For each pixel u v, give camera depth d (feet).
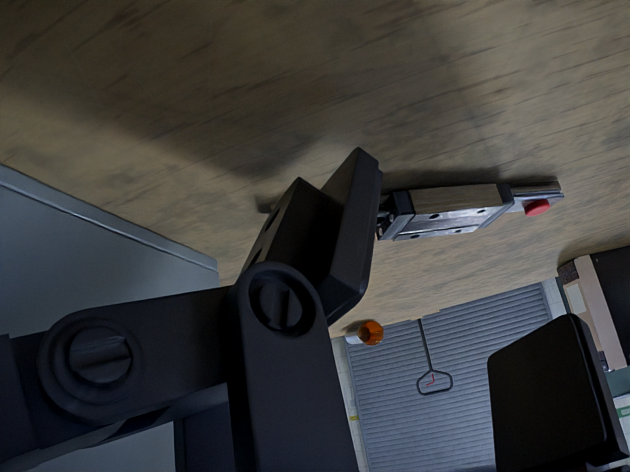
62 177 0.265
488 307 18.670
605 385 0.275
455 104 0.274
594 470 0.247
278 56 0.207
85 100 0.205
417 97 0.260
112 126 0.230
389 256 0.602
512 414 0.320
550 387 0.302
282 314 0.164
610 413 0.253
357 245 0.198
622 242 0.888
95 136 0.235
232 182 0.322
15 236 0.231
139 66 0.193
